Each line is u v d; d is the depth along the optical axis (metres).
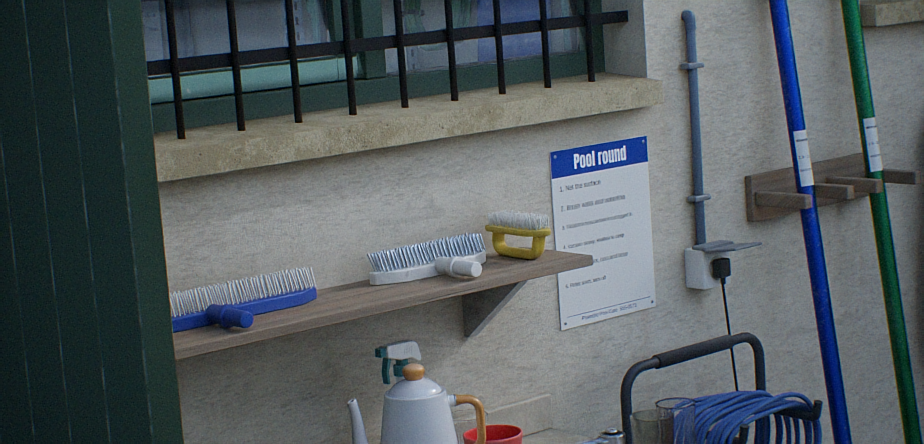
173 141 2.948
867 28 4.048
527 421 3.436
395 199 3.219
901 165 4.165
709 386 3.795
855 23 3.919
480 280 3.101
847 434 3.815
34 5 1.963
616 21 3.604
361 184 3.168
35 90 1.993
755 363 3.739
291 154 3.014
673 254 3.694
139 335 1.888
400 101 3.339
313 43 3.141
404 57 3.252
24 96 2.017
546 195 3.455
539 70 3.580
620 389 3.624
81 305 1.985
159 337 1.899
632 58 3.633
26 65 2.001
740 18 3.773
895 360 3.963
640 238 3.624
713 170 3.754
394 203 3.219
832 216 4.017
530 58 3.588
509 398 3.432
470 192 3.331
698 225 3.711
